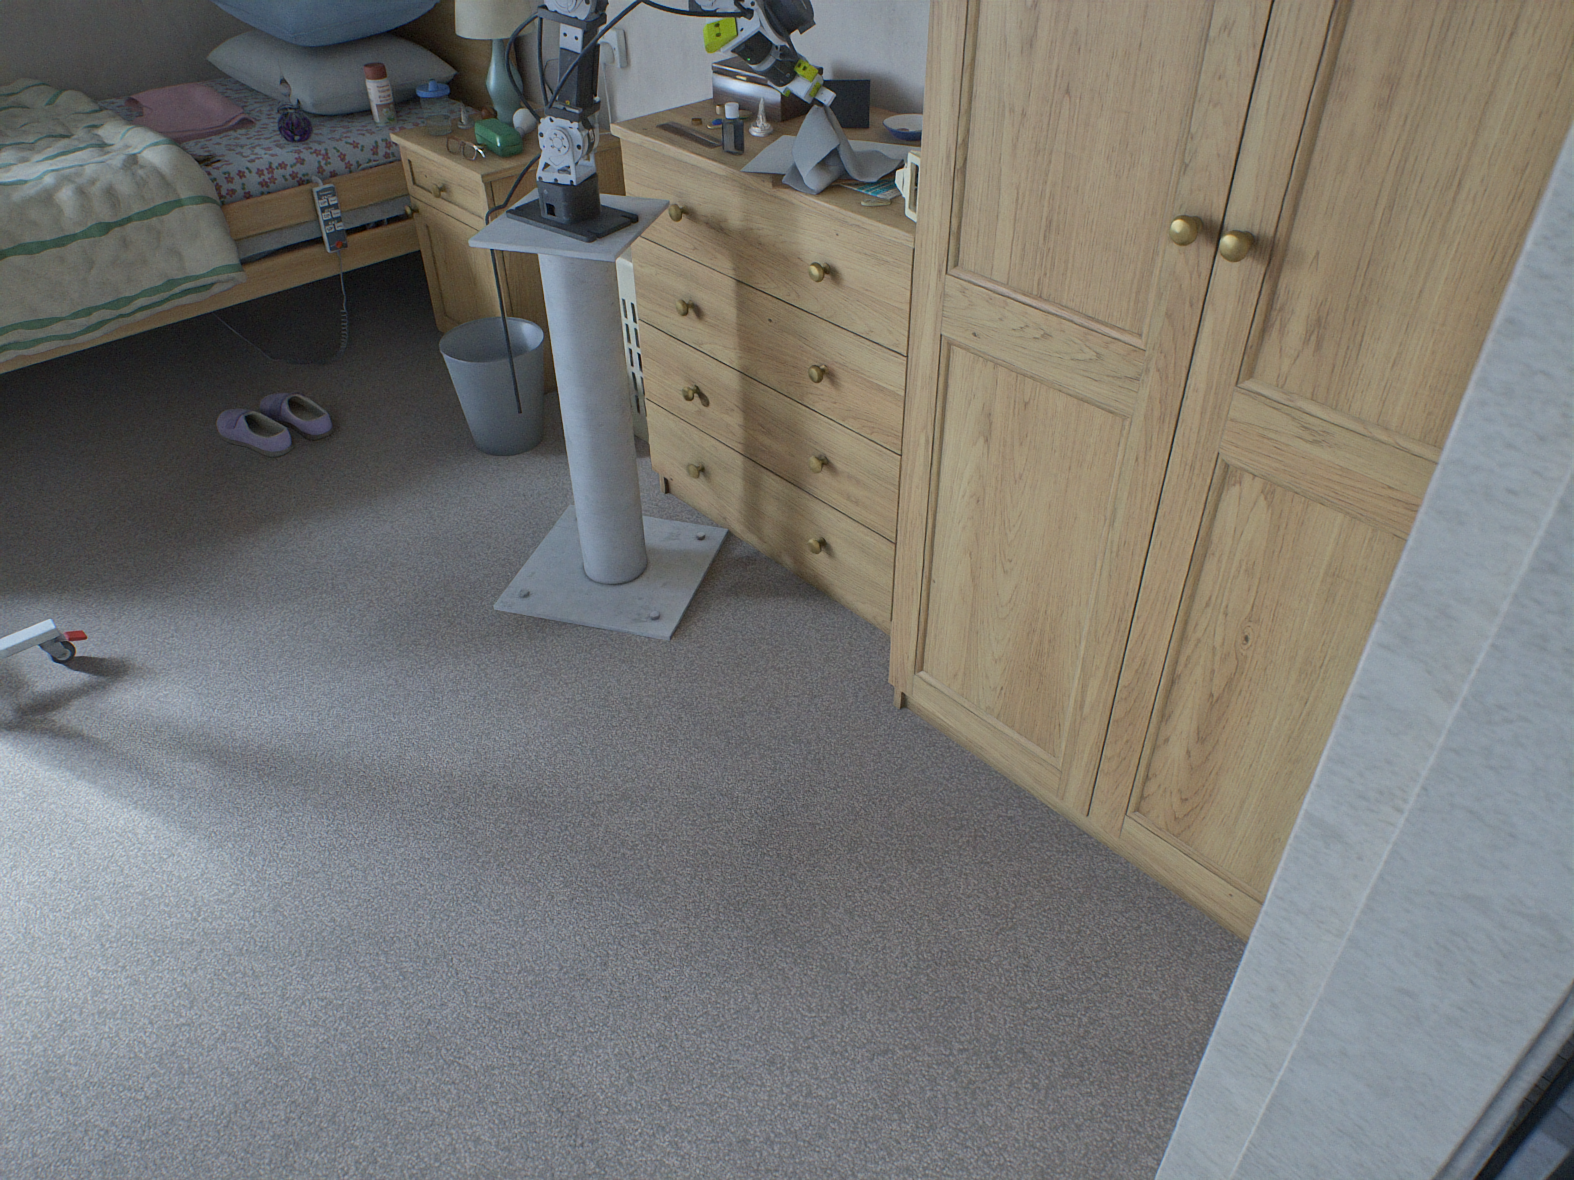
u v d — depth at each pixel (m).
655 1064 1.637
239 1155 1.540
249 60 3.260
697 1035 1.672
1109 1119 1.572
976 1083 1.613
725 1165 1.526
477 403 2.811
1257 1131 0.842
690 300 2.320
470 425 2.895
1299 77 1.155
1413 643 0.612
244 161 2.926
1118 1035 1.669
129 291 2.724
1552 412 0.514
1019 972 1.751
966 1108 1.585
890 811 2.001
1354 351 1.241
